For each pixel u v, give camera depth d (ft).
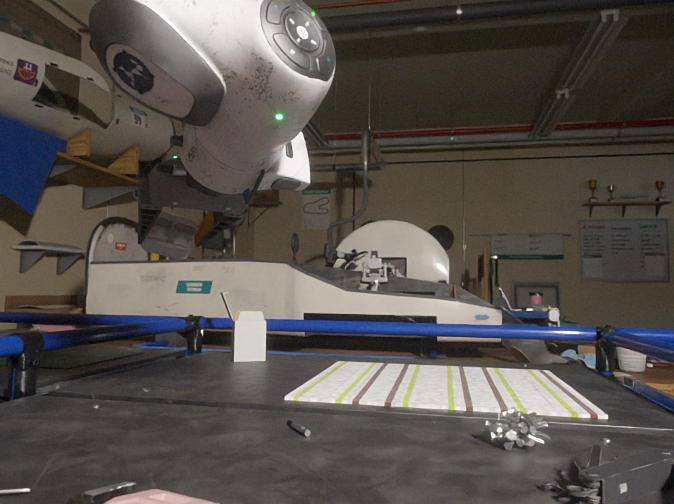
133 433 1.723
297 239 6.304
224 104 1.319
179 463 1.436
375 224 7.582
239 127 1.354
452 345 7.497
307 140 21.662
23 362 2.323
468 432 1.796
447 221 23.112
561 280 21.971
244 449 1.569
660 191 21.140
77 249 11.918
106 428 1.779
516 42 15.352
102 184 12.665
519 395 2.384
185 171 1.728
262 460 1.471
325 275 6.226
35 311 10.532
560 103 16.599
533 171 22.550
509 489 1.282
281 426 1.838
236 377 2.835
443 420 2.038
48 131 9.749
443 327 3.607
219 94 1.278
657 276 21.210
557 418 2.015
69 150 10.258
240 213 1.992
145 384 2.592
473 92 19.252
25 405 2.101
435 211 23.252
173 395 2.338
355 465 1.441
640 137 20.290
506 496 1.238
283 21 1.207
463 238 22.827
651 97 17.581
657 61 15.819
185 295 6.418
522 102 20.191
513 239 22.172
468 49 15.841
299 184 1.730
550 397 2.349
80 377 2.894
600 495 1.240
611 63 16.659
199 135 1.472
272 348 6.795
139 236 2.073
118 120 10.692
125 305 6.640
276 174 1.629
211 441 1.646
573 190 22.162
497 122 22.615
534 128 18.880
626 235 21.564
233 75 1.243
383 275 6.008
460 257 22.875
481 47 15.699
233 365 3.274
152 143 12.409
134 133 11.511
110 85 14.142
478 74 17.651
